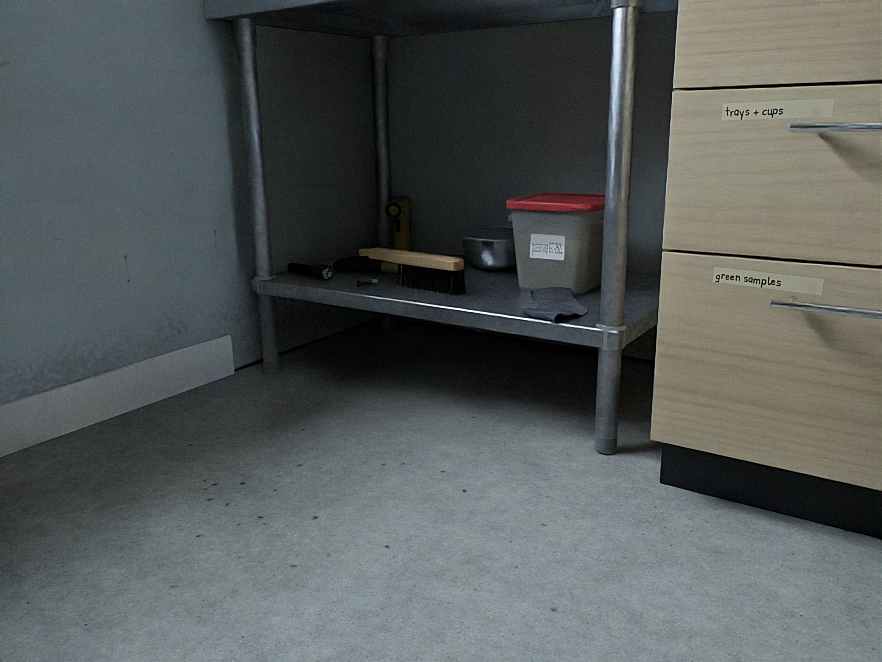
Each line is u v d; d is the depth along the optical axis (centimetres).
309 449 142.7
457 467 134.2
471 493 124.7
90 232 151.5
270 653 87.9
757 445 110.0
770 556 105.3
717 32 100.1
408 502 122.2
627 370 183.8
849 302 98.7
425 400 166.6
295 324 203.9
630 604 95.5
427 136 209.5
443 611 94.9
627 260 184.9
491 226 204.6
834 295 99.5
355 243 219.8
